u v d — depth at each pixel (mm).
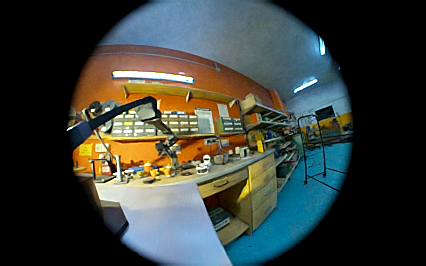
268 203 697
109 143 606
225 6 628
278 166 1415
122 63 783
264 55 1579
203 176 452
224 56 1664
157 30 841
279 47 1274
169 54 1227
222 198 950
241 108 1698
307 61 1418
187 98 1129
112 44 673
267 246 338
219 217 615
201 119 1223
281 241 326
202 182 442
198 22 876
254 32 1048
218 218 603
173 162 670
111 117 132
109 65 668
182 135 875
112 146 619
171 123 854
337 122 1800
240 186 709
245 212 621
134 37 785
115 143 644
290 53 1353
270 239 397
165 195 187
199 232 76
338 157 990
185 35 1075
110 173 374
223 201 930
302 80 2322
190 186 248
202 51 1484
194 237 67
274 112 1844
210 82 1509
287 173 1359
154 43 1054
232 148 1374
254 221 552
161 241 54
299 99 3599
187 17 762
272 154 900
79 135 51
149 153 815
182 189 227
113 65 704
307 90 2988
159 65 1089
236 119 1335
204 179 449
